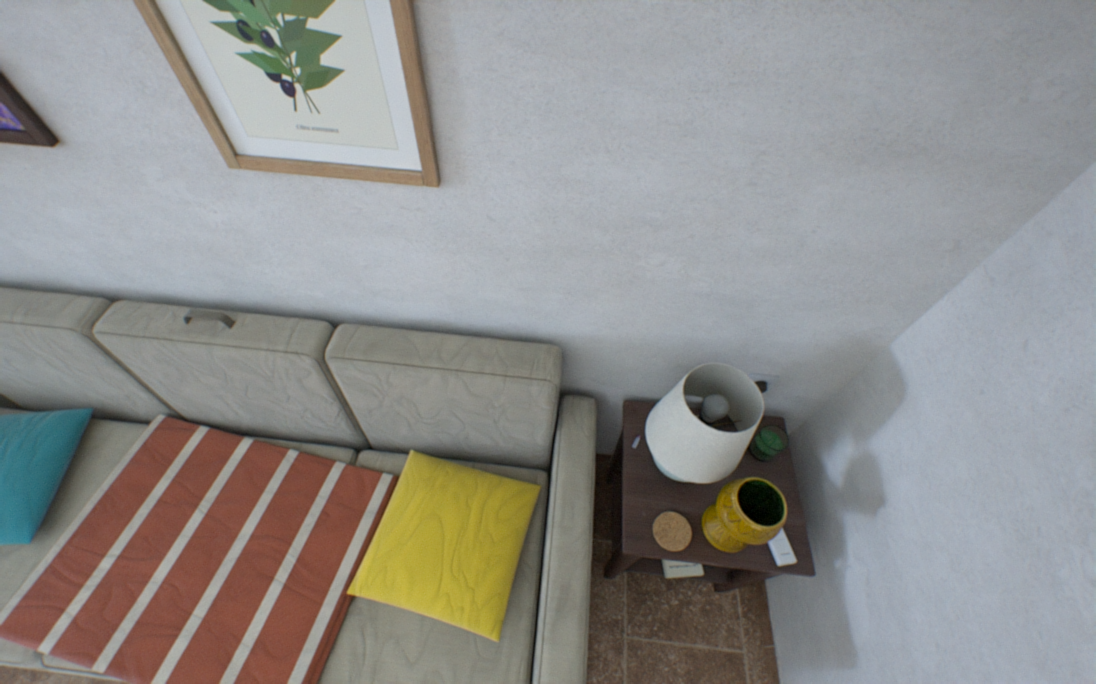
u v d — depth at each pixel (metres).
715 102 0.759
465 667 1.224
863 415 1.270
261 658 1.204
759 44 0.686
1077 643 0.725
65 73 0.837
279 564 1.329
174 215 1.095
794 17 0.654
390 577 1.243
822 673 1.327
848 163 0.818
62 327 1.255
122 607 1.259
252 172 0.971
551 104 0.790
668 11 0.664
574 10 0.676
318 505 1.421
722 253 1.012
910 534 1.069
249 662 1.199
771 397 1.460
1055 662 0.752
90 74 0.834
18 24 0.776
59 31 0.778
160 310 1.292
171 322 1.269
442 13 0.697
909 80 0.703
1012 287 0.890
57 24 0.769
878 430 1.207
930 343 1.069
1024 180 0.809
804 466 1.528
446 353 1.237
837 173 0.835
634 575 1.758
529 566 1.363
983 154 0.780
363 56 0.747
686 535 1.269
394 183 0.926
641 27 0.684
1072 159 0.772
